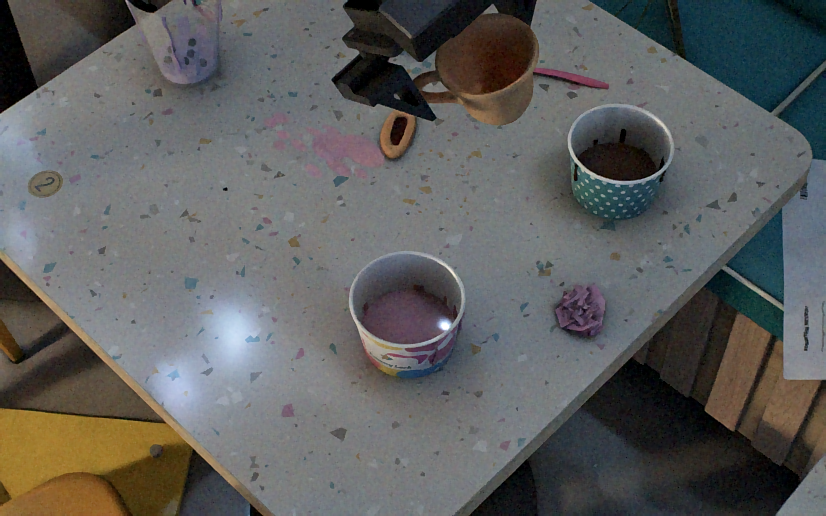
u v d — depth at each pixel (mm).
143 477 1832
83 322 1100
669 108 1230
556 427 1052
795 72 1674
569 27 1298
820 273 1478
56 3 2445
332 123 1228
